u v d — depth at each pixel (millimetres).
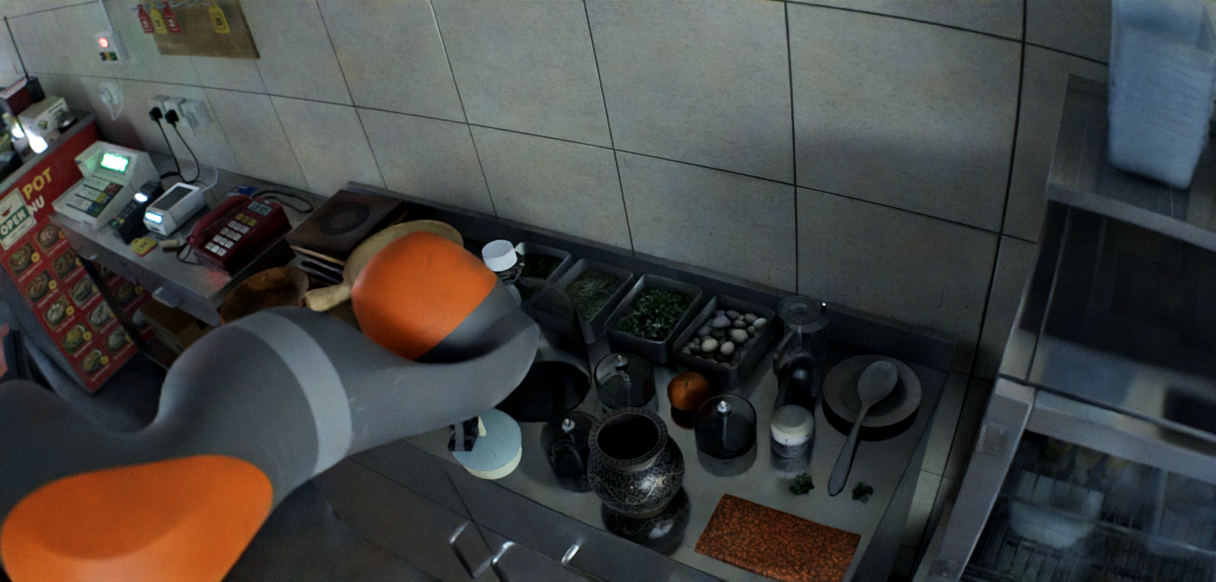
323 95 1663
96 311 2736
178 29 1731
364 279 692
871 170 1082
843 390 1222
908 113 988
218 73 1842
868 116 1026
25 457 380
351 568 2116
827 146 1096
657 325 1341
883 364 1233
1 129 2416
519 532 1331
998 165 959
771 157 1165
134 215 2026
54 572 350
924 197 1061
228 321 1540
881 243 1157
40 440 393
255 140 1961
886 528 1235
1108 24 733
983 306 1122
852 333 1277
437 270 693
